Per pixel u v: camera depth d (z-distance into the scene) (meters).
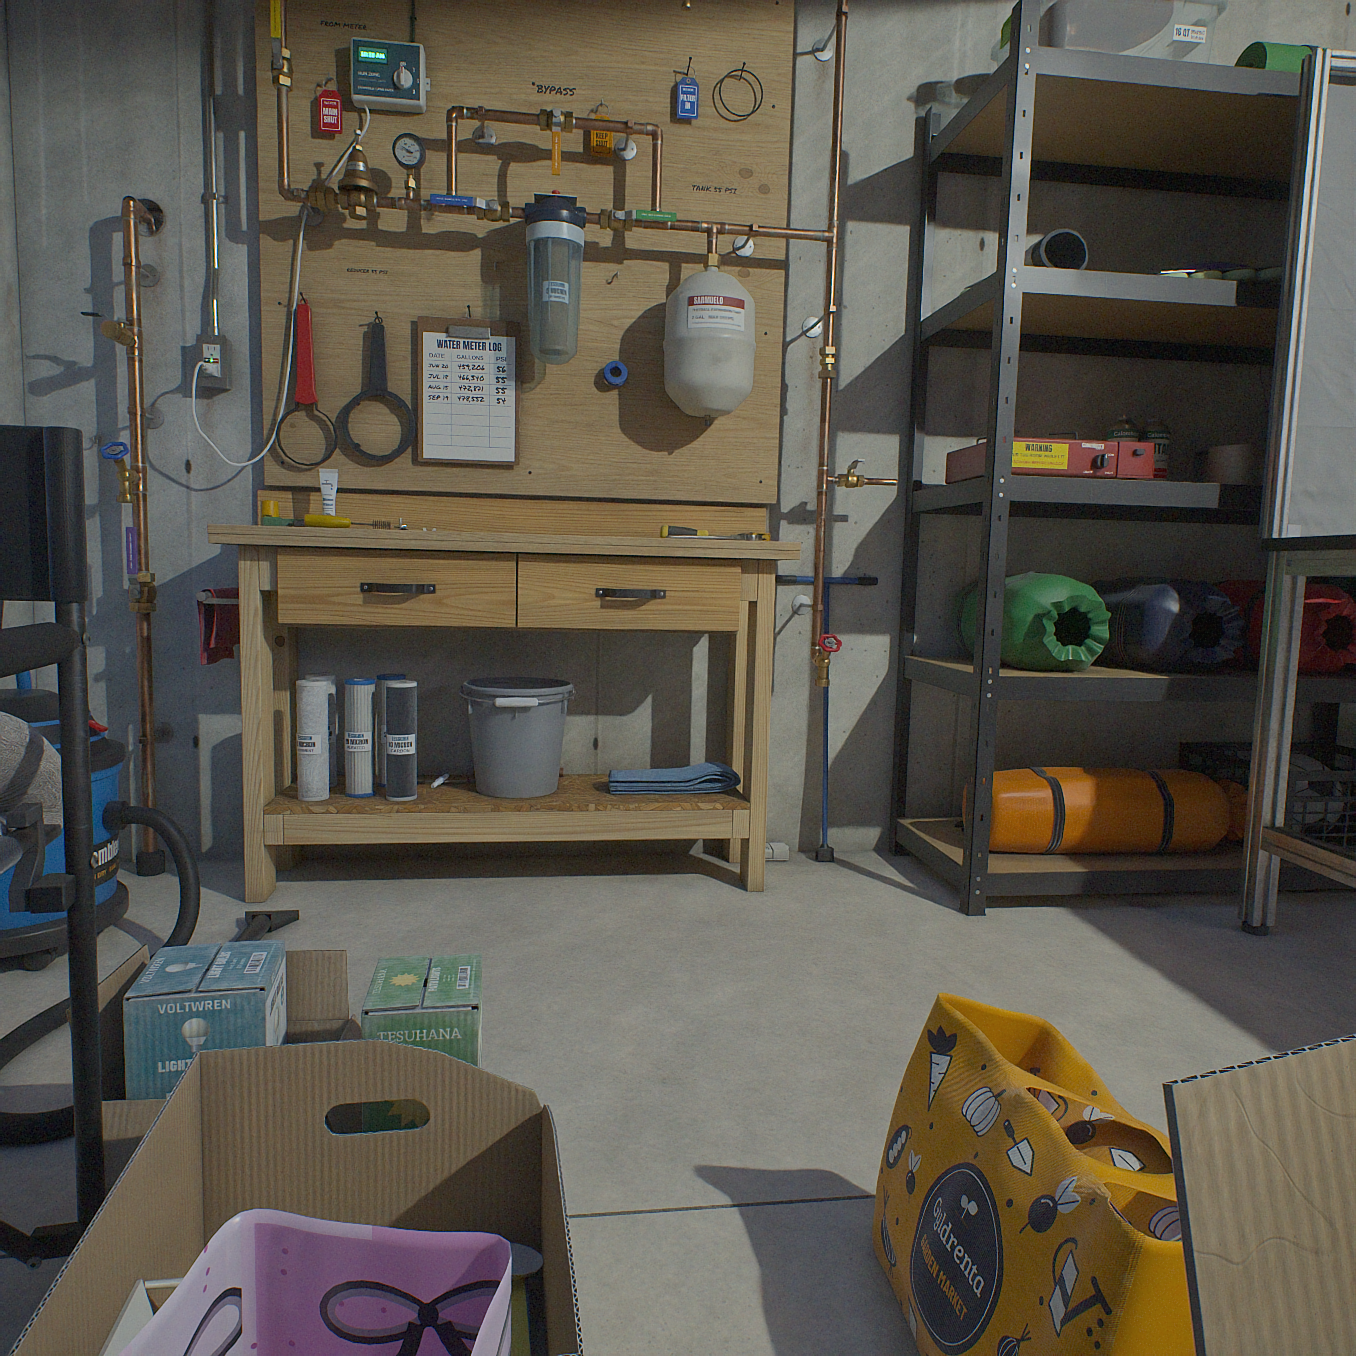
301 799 1.985
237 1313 0.493
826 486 2.168
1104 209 2.349
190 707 2.180
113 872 1.712
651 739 2.332
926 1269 0.810
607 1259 0.967
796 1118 1.226
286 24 1.929
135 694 2.161
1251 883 1.912
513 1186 0.921
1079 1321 0.627
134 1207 0.699
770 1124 1.211
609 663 2.299
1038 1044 0.976
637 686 2.314
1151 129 2.116
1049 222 2.334
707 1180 1.096
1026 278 1.860
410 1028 0.920
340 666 2.215
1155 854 2.146
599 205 2.151
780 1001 1.560
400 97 2.030
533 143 2.119
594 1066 1.341
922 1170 0.876
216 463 2.134
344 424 2.101
